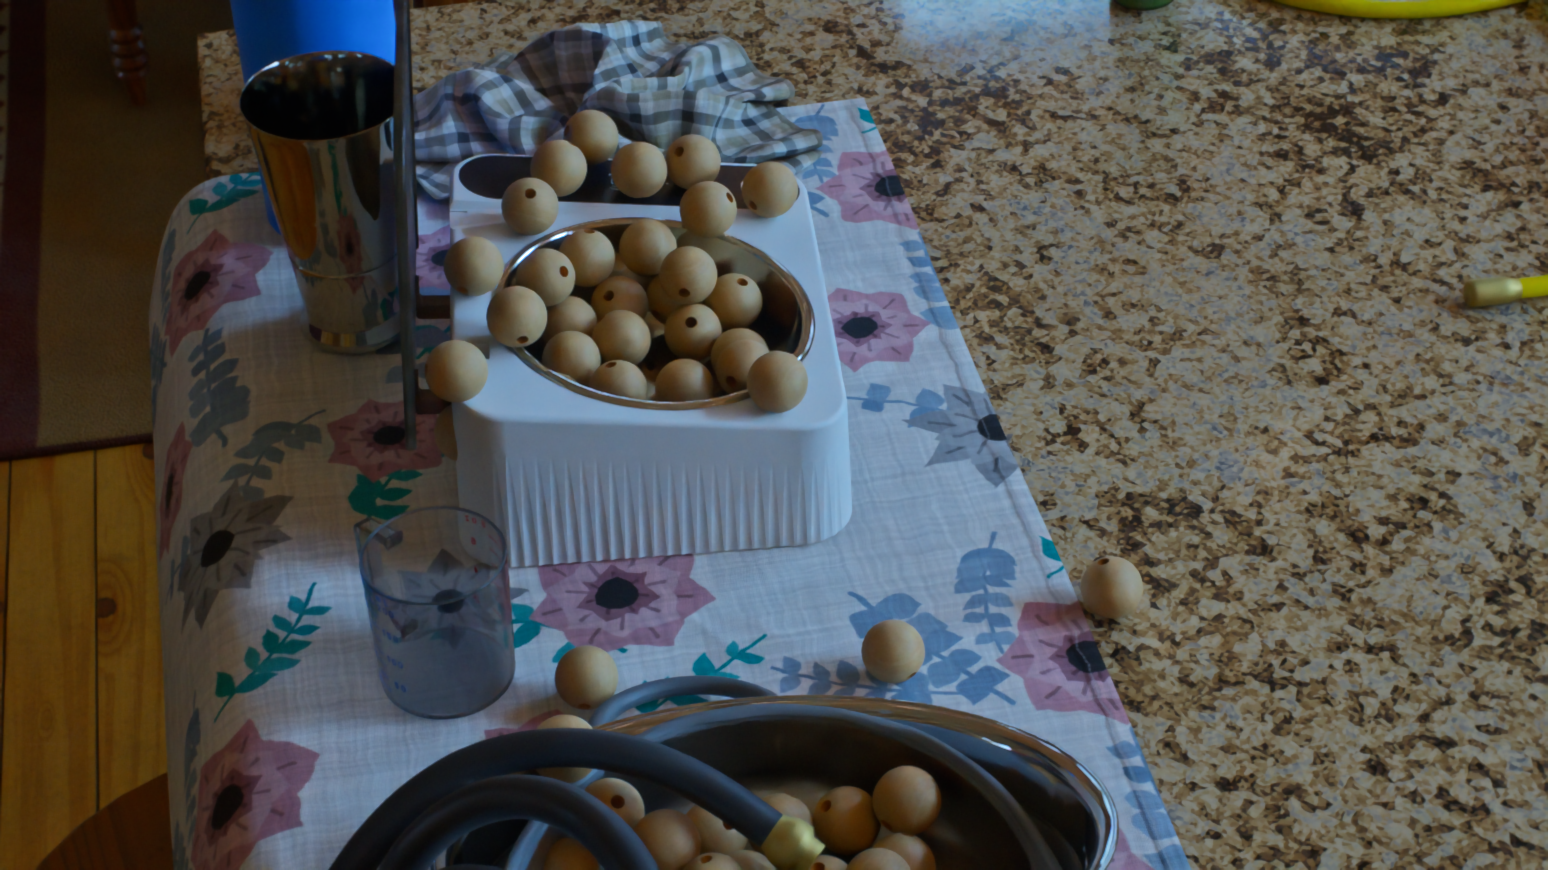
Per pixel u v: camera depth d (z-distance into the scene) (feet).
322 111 4.759
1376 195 5.192
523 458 4.247
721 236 4.649
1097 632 4.254
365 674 4.195
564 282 4.460
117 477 9.246
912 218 5.149
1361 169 5.263
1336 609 4.287
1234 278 4.988
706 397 4.395
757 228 4.689
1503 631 4.241
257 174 5.297
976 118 5.428
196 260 5.115
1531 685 4.147
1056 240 5.092
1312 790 3.983
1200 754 4.044
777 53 5.636
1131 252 5.057
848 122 5.417
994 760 3.832
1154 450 4.602
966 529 4.445
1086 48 5.632
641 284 4.692
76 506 9.130
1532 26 5.673
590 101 5.248
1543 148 5.311
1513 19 5.696
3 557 8.933
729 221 4.596
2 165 10.732
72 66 11.316
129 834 5.328
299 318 4.925
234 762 4.077
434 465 4.594
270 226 5.158
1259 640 4.234
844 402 4.328
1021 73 5.559
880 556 4.396
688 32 5.708
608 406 4.247
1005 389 4.740
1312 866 3.868
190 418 4.785
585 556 4.383
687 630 4.266
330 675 4.190
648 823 3.704
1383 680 4.160
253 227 5.152
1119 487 4.528
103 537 9.003
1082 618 4.274
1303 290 4.955
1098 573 4.227
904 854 3.750
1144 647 4.225
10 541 8.996
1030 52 5.623
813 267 4.615
